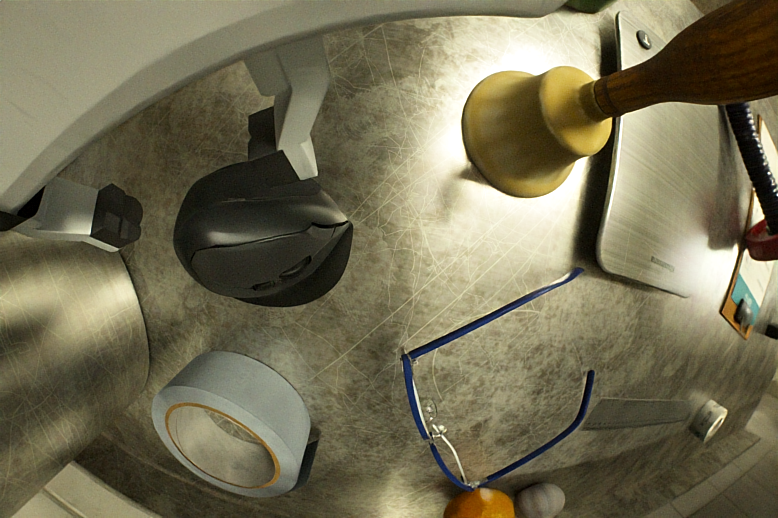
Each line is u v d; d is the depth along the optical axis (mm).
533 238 158
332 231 132
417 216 153
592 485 221
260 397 138
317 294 156
